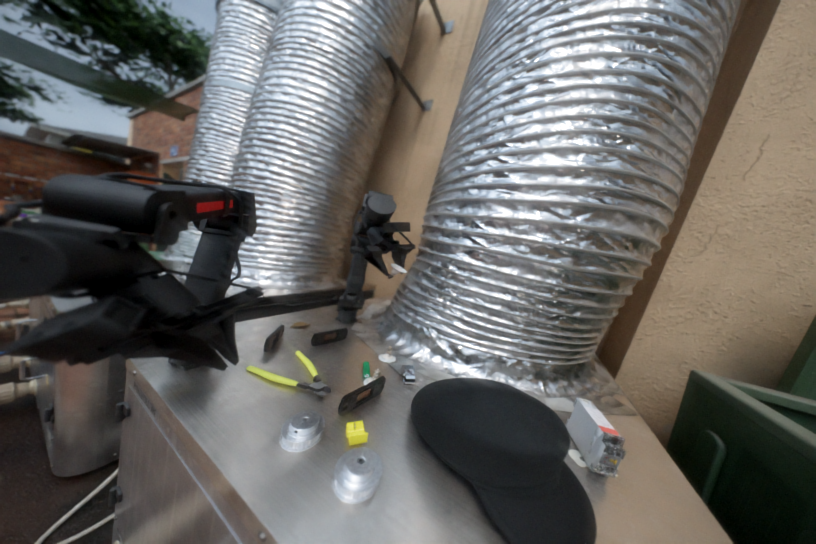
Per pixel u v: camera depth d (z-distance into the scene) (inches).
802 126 26.61
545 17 19.85
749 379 28.57
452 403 12.26
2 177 147.97
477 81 24.45
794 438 15.61
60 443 23.52
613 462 12.06
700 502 11.79
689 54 17.64
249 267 43.03
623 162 17.31
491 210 19.87
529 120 18.87
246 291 10.43
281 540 7.89
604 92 17.49
